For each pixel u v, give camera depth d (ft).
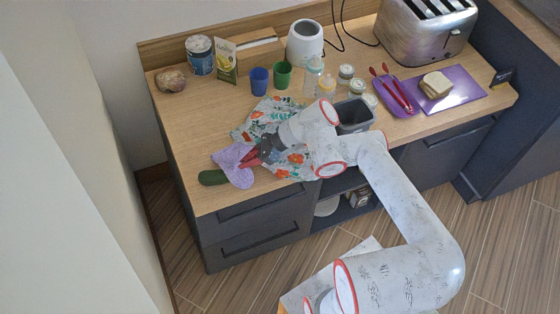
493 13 5.338
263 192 4.391
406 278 2.374
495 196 6.592
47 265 2.302
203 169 4.376
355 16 5.806
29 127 1.554
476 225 6.735
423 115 4.923
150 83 5.003
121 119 5.612
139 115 5.688
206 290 5.971
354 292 2.320
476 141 5.907
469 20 5.035
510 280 6.258
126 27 4.615
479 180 6.480
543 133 5.201
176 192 6.815
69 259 2.345
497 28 5.351
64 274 2.445
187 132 4.630
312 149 3.537
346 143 3.505
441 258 2.456
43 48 2.076
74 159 1.935
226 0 4.862
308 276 6.151
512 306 6.046
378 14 5.430
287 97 4.934
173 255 6.232
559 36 4.719
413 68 5.350
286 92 5.024
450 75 5.264
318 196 5.195
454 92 5.106
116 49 4.774
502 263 6.400
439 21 4.906
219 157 4.367
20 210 1.878
